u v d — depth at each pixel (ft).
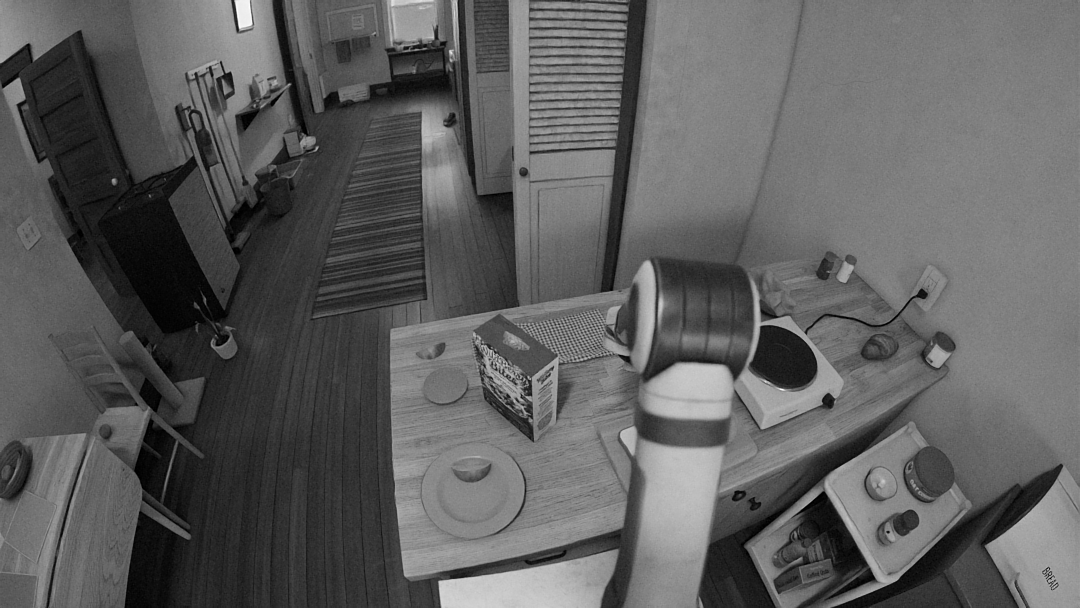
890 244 3.414
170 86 6.154
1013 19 1.487
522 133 4.598
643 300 0.706
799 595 3.580
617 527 2.060
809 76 3.891
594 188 5.335
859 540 2.330
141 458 4.582
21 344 2.511
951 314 2.805
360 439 5.543
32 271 2.801
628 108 4.392
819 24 3.477
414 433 2.463
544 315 3.307
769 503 3.701
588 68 4.279
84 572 1.777
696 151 4.641
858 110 3.397
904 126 2.921
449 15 19.935
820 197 4.246
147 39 4.981
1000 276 2.257
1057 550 1.179
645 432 0.712
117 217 4.964
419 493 2.164
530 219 5.440
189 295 6.593
